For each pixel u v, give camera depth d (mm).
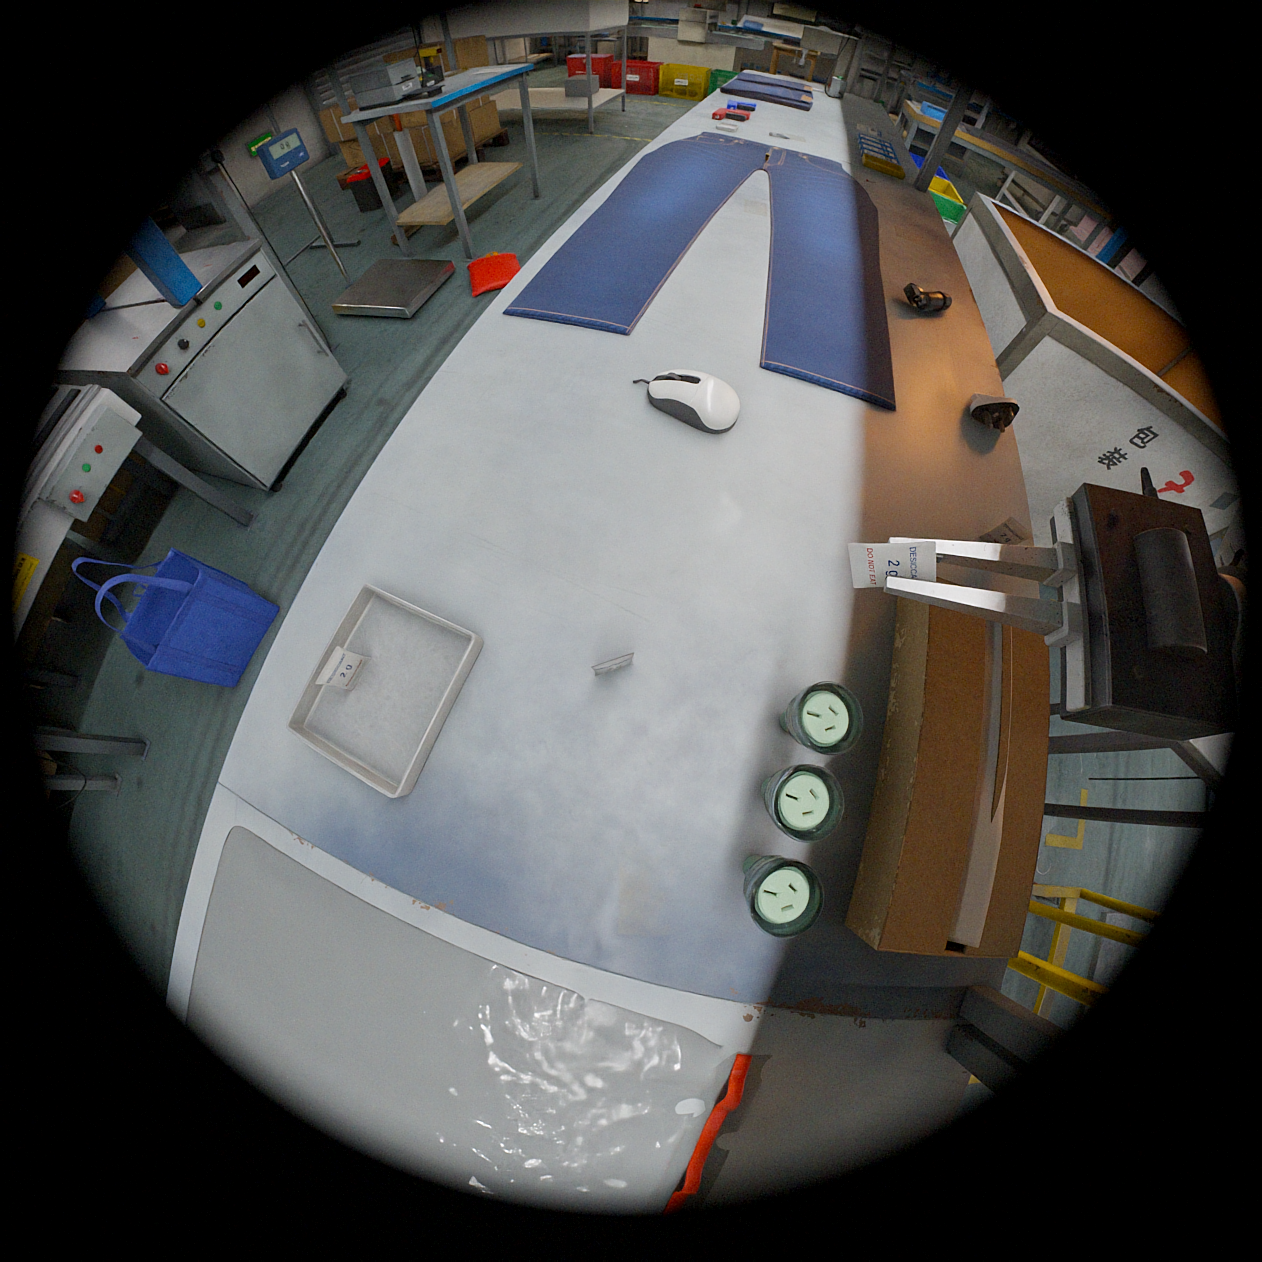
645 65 3033
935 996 246
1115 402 588
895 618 362
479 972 256
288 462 1367
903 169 807
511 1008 247
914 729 286
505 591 362
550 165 2348
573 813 302
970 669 295
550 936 269
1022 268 589
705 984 258
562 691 334
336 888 271
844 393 458
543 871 286
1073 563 171
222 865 266
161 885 833
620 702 332
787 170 729
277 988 233
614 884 284
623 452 416
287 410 1203
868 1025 241
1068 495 860
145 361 694
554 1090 223
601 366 460
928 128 1450
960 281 600
